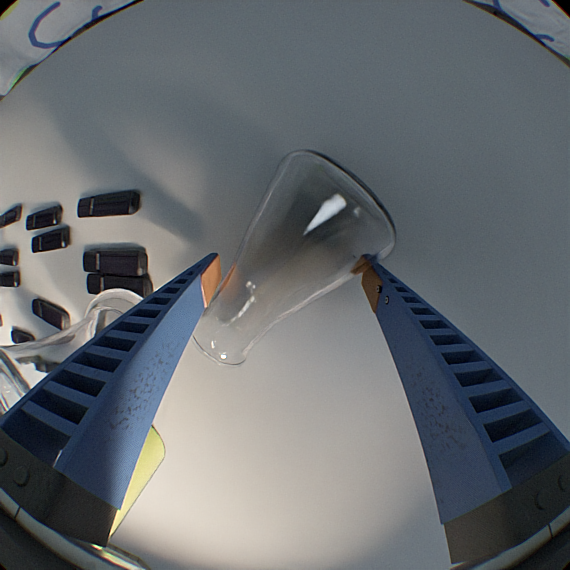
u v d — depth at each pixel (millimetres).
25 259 171
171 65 136
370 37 121
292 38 127
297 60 130
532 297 139
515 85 110
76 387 51
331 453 169
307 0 117
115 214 149
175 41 131
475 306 145
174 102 141
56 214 154
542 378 146
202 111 141
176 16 125
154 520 212
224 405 169
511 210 132
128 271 153
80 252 163
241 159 145
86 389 50
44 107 146
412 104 129
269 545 199
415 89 126
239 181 147
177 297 84
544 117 110
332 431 166
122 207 146
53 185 157
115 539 253
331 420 165
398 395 158
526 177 126
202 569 235
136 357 56
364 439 165
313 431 167
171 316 78
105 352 56
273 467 175
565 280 132
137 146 148
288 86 134
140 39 131
